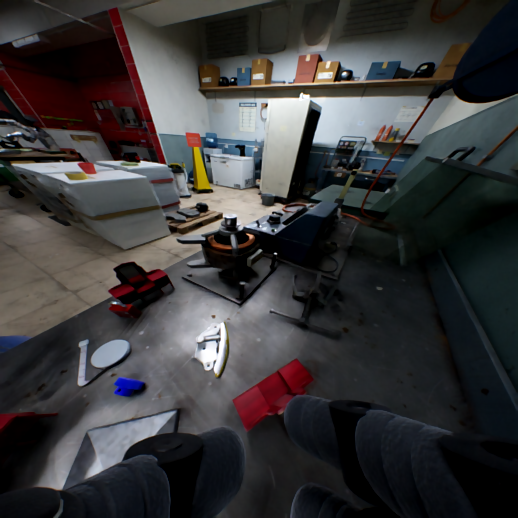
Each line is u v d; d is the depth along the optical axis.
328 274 0.497
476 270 0.426
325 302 0.396
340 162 3.194
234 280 0.450
